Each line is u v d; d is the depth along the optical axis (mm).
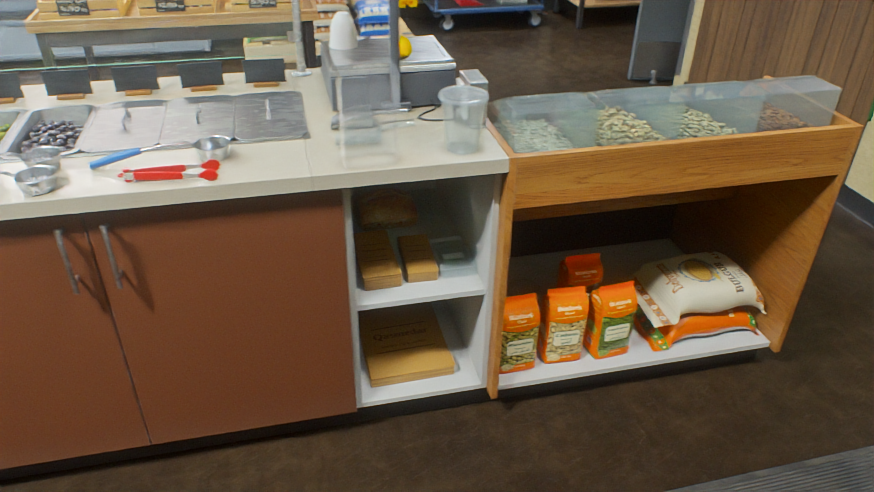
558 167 1723
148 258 1628
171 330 1750
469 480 1982
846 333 2561
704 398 2270
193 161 1632
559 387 2293
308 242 1706
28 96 1960
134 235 1589
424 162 1647
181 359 1805
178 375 1830
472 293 1956
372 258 1993
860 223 3237
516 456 2057
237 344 1821
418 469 2011
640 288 2397
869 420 2201
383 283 1939
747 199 2357
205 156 1612
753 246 2354
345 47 1973
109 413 1844
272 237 1675
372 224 2169
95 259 1607
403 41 1879
